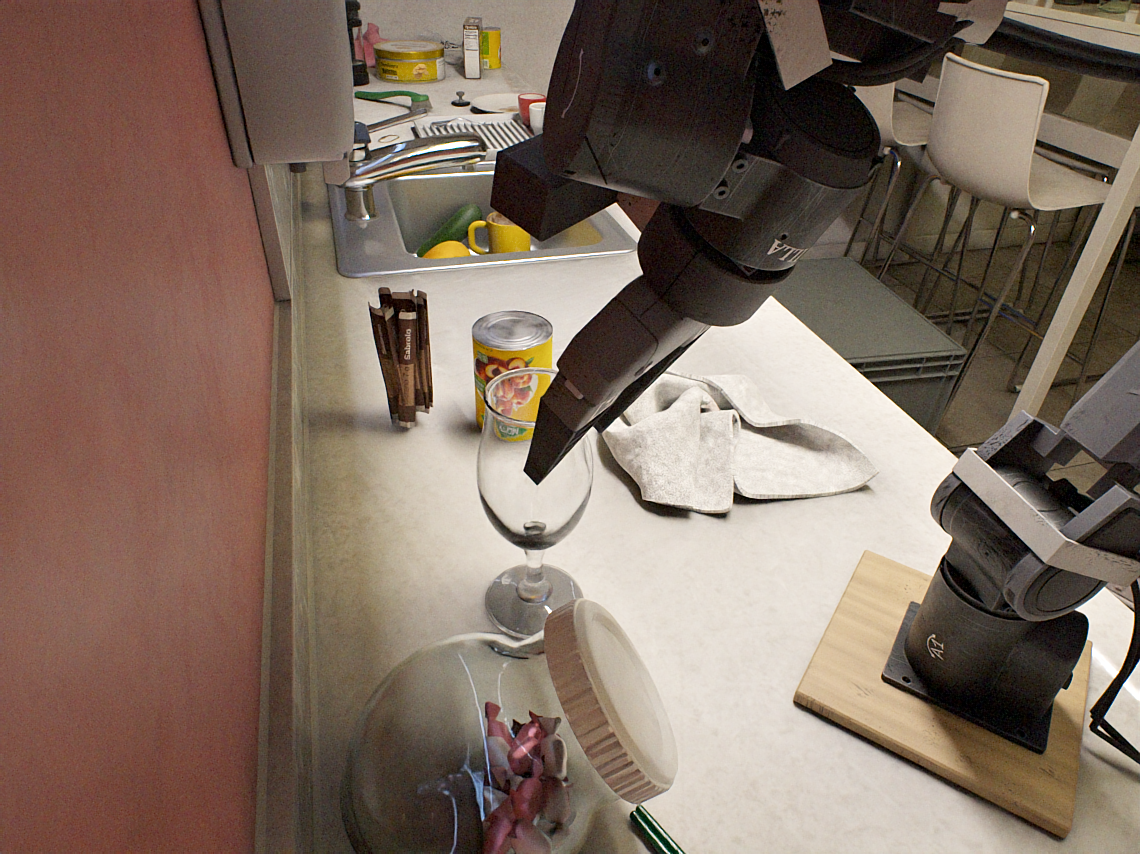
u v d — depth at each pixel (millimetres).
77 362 228
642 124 233
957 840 436
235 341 523
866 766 471
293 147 650
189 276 405
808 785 460
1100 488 408
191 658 301
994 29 235
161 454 302
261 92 619
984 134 1861
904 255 3377
